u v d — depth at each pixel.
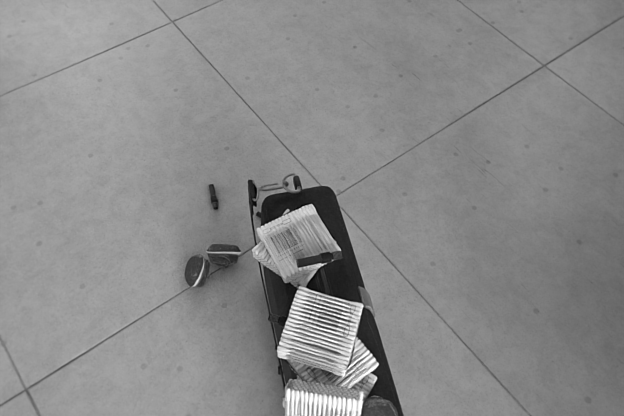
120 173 1.147
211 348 0.967
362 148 1.197
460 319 1.006
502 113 1.256
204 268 1.006
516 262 1.067
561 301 1.029
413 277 1.045
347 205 1.122
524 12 1.427
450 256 1.070
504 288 1.039
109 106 1.237
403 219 1.109
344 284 0.715
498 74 1.317
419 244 1.081
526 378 0.956
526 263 1.066
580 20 1.416
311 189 0.795
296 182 0.777
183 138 1.198
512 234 1.098
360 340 0.678
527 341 0.988
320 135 1.212
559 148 1.209
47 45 1.325
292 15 1.403
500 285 1.042
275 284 0.747
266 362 0.957
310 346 0.604
